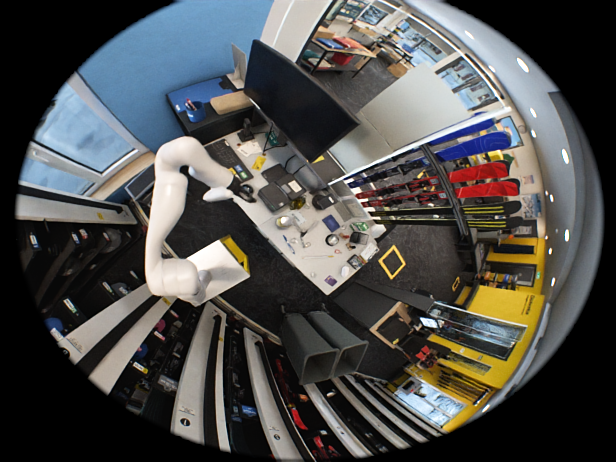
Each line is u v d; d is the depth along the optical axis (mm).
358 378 1820
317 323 1409
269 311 1611
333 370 902
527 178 2601
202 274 731
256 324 1538
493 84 1654
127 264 1097
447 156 749
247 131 767
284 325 1443
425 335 2246
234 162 805
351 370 986
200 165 311
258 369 828
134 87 331
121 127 558
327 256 979
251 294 1565
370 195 1679
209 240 1468
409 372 2338
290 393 837
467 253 3492
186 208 1401
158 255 248
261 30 378
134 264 1133
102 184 825
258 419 321
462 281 3397
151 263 224
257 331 1529
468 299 2799
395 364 2384
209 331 897
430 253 2680
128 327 341
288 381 1028
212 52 413
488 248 4582
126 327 332
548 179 1487
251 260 1601
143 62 233
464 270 3247
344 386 1270
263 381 703
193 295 331
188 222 1402
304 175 968
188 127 572
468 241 2753
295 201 872
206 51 386
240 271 896
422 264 2572
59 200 279
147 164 1005
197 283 276
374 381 1968
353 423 548
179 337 735
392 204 1416
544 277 1770
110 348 180
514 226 586
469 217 2574
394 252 2300
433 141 756
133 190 901
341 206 1043
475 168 644
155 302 640
